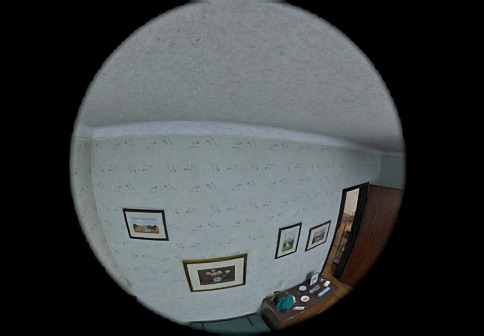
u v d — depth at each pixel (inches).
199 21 4.89
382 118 15.01
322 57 7.35
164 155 31.30
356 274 53.24
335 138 46.41
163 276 31.76
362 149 58.57
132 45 5.13
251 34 6.34
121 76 8.43
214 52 8.32
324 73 9.51
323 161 47.04
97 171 25.10
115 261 26.17
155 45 6.17
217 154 35.24
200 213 34.77
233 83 13.70
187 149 32.94
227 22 5.23
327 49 6.21
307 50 7.06
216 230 36.32
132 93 12.69
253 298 42.95
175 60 8.66
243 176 37.68
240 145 36.90
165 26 4.60
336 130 32.93
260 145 38.62
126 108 16.94
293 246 45.01
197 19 4.69
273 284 45.16
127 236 28.42
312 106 18.63
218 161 35.43
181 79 12.02
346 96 12.70
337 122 25.01
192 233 34.35
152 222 30.45
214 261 36.00
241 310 42.00
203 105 20.57
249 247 39.83
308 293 41.96
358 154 56.93
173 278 32.80
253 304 43.51
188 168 33.29
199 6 3.59
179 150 32.36
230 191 36.85
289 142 41.56
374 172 68.21
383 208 49.72
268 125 35.03
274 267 43.97
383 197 50.97
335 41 5.01
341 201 52.93
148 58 7.42
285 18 4.44
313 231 47.75
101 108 13.67
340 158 50.76
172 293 32.55
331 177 49.29
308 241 47.19
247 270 40.43
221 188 36.08
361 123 21.75
